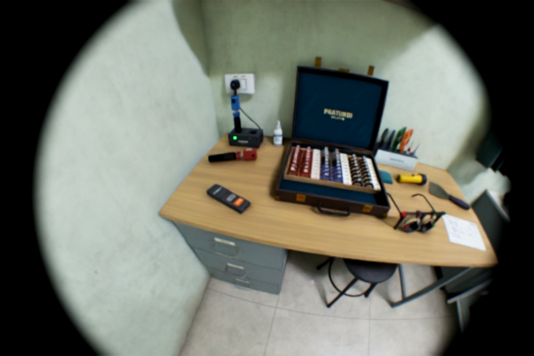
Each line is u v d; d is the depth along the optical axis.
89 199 0.303
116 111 0.333
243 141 0.749
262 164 0.681
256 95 0.727
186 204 0.532
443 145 0.624
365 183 0.558
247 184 0.599
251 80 0.648
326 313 0.905
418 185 0.599
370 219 0.487
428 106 0.544
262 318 0.896
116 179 0.379
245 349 0.760
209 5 0.465
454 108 0.497
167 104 0.509
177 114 0.572
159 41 0.377
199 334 0.802
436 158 0.680
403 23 0.372
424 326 0.736
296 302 0.966
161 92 0.466
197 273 0.892
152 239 0.546
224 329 0.839
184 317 0.764
